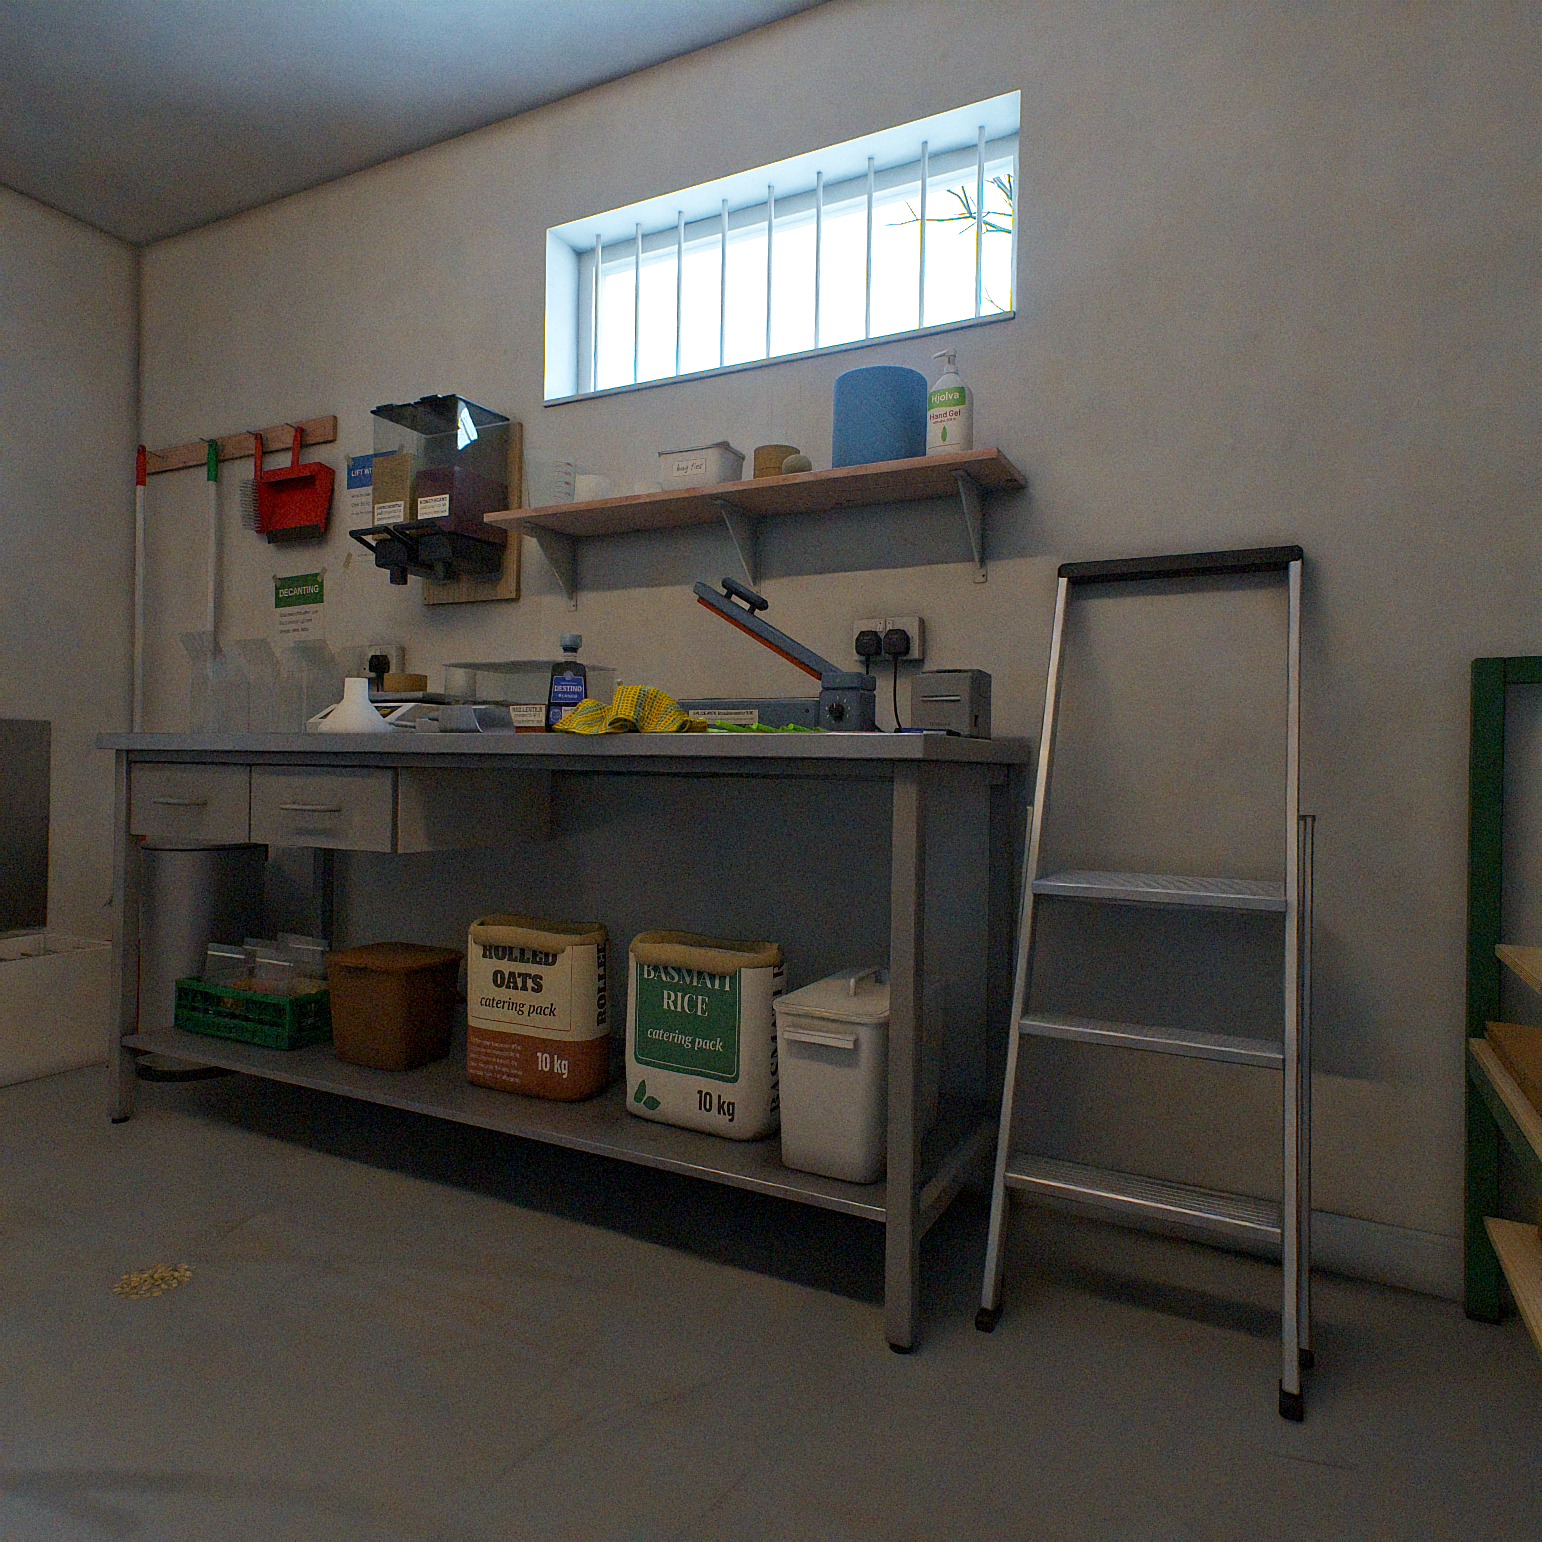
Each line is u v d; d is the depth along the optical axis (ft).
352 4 7.384
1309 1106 4.985
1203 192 6.108
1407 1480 4.061
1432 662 5.555
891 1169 4.835
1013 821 6.414
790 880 7.335
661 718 5.522
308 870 9.694
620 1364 4.699
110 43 7.867
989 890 6.392
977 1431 4.277
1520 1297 4.433
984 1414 4.389
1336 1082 5.748
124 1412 4.337
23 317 10.001
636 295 8.291
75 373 10.414
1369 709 5.687
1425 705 5.568
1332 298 5.792
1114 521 6.321
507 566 8.512
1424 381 5.586
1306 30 5.871
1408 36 5.644
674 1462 4.055
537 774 7.659
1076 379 6.435
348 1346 4.820
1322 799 5.788
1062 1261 5.756
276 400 9.949
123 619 10.849
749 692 7.504
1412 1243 5.547
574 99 8.291
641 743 5.398
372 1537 3.657
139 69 8.146
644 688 5.617
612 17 7.439
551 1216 6.204
